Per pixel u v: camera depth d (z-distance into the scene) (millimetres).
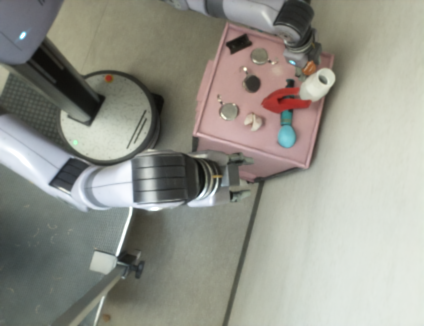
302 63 704
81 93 1291
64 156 567
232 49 992
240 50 1014
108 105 1519
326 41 1293
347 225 704
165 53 1864
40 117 1745
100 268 859
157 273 1673
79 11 1865
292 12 583
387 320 498
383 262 548
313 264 815
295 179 1168
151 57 1854
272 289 1067
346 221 713
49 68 1012
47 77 1022
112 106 1520
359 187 700
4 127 500
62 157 564
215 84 991
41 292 847
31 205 880
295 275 909
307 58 712
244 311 1331
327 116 1028
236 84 996
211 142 1017
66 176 548
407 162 562
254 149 950
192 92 1839
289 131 925
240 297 1467
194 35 1894
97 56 1831
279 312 947
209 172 401
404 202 539
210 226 1730
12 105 1744
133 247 1684
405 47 680
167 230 1710
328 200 838
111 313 1627
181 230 1715
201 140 1031
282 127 945
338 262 696
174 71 1851
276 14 609
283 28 596
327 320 671
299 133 986
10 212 873
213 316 1660
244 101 989
